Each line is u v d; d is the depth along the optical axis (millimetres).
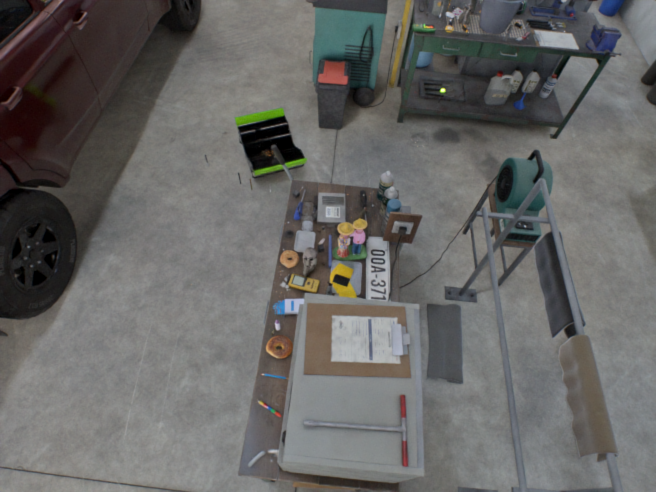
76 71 2543
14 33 2143
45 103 2320
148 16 3465
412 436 1130
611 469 1204
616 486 1177
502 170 2466
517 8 2899
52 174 2439
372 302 1347
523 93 3800
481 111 3628
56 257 2606
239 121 3377
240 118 3362
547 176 2267
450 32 3065
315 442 1111
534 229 2342
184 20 4121
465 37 3037
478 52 3125
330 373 1212
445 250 3015
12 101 2064
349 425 1127
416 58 3213
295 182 2189
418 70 3918
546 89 3705
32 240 2405
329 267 1910
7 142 2097
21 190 2317
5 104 2046
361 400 1177
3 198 2186
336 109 3465
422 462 1095
